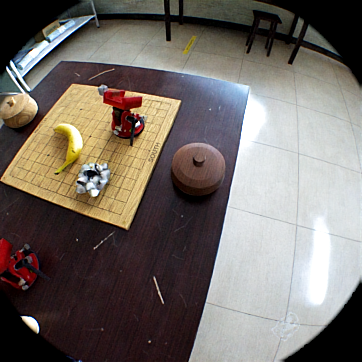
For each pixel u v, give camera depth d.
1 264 0.280
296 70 1.863
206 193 0.415
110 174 0.461
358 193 1.217
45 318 0.333
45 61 2.075
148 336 0.325
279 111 1.571
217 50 2.016
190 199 0.447
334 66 1.971
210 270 0.378
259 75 1.802
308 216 1.158
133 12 2.390
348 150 1.387
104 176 0.431
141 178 0.454
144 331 0.329
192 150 0.425
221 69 1.843
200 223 0.421
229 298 0.970
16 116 0.518
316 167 1.319
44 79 0.686
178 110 0.571
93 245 0.403
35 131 0.533
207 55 1.966
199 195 0.418
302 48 2.115
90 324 0.333
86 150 0.495
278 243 1.092
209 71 1.827
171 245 0.402
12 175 0.466
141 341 0.321
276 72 1.833
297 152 1.379
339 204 1.187
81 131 0.525
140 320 0.338
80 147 0.477
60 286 0.364
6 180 0.460
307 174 1.294
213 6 2.070
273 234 1.117
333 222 1.133
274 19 1.585
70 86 0.624
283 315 0.916
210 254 0.392
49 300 0.350
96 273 0.377
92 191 0.423
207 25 2.323
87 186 0.411
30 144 0.512
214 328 0.906
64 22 2.036
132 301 0.354
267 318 0.915
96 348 0.312
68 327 0.328
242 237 1.115
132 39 2.181
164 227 0.419
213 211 0.433
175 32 2.238
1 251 0.299
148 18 2.430
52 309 0.342
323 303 0.922
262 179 1.283
